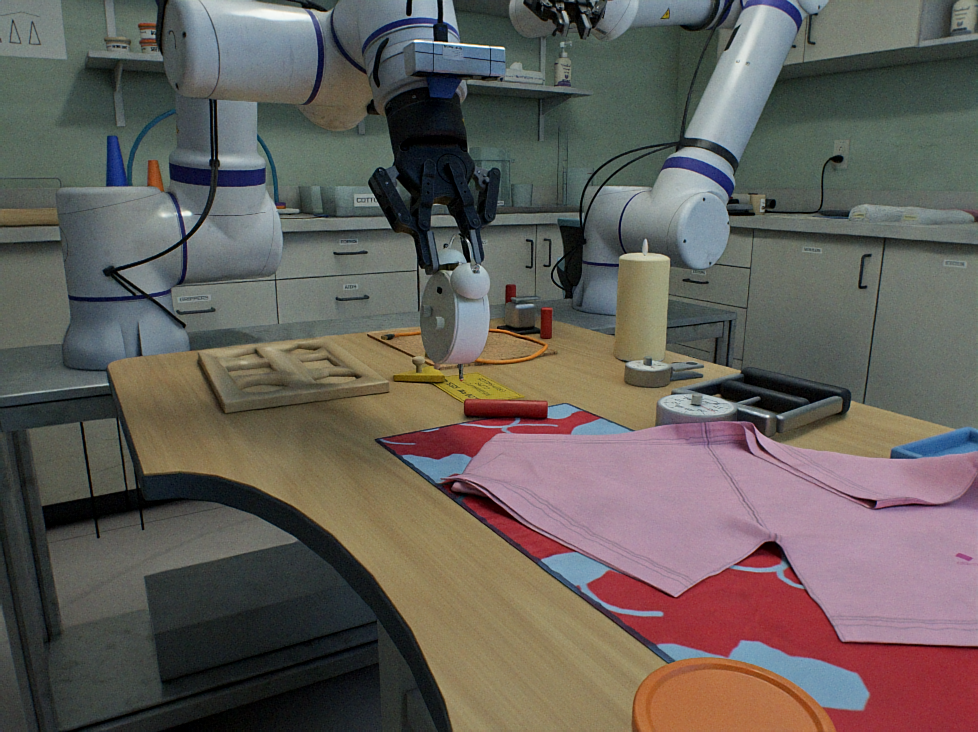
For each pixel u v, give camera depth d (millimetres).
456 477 600
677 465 644
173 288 2133
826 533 517
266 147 2535
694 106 3542
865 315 2288
